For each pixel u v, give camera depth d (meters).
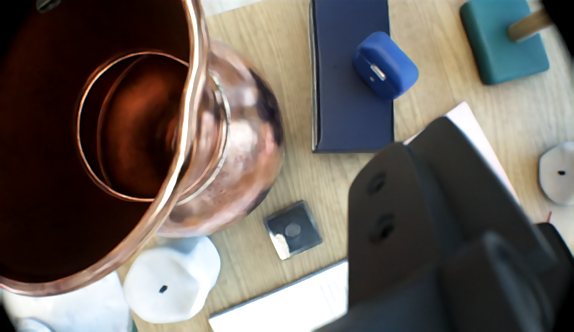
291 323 0.288
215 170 0.149
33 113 0.115
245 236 0.291
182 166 0.061
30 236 0.088
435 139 0.054
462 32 0.287
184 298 0.224
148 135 0.266
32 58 0.104
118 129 0.238
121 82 0.218
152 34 0.124
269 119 0.177
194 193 0.149
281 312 0.288
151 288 0.223
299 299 0.287
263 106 0.172
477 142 0.284
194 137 0.062
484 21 0.263
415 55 0.287
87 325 0.384
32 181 0.108
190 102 0.061
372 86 0.243
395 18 0.285
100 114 0.213
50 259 0.079
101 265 0.062
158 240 0.281
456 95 0.290
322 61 0.249
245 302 0.294
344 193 0.292
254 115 0.164
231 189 0.163
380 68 0.211
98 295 0.383
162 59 0.228
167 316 0.221
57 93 0.126
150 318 0.218
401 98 0.288
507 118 0.292
